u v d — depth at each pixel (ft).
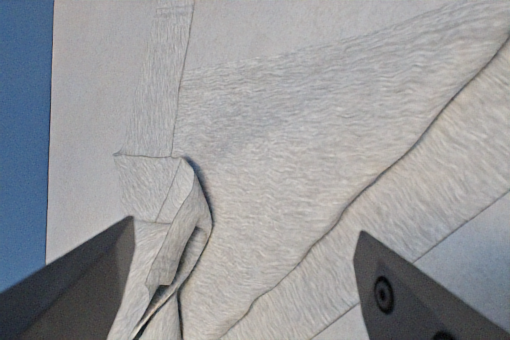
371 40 0.738
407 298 0.253
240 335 0.901
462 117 0.631
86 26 1.748
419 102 0.621
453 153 0.634
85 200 1.549
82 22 1.785
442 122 0.652
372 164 0.672
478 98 0.619
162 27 1.292
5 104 1.787
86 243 0.273
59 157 1.783
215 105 1.059
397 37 0.687
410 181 0.676
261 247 0.827
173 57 1.224
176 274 0.997
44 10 2.037
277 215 0.808
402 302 0.258
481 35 0.559
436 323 0.224
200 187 0.957
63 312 0.220
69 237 1.610
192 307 0.951
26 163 1.792
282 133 0.828
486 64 0.596
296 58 0.883
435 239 0.640
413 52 0.647
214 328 0.902
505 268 0.574
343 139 0.714
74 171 1.653
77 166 1.638
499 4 0.541
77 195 1.605
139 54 1.391
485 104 0.611
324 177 0.731
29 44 1.936
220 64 1.065
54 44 2.004
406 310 0.254
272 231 0.811
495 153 0.594
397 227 0.682
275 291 0.847
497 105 0.599
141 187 1.184
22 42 1.912
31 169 1.801
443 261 0.632
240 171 0.909
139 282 1.022
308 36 0.878
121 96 1.446
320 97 0.779
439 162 0.647
